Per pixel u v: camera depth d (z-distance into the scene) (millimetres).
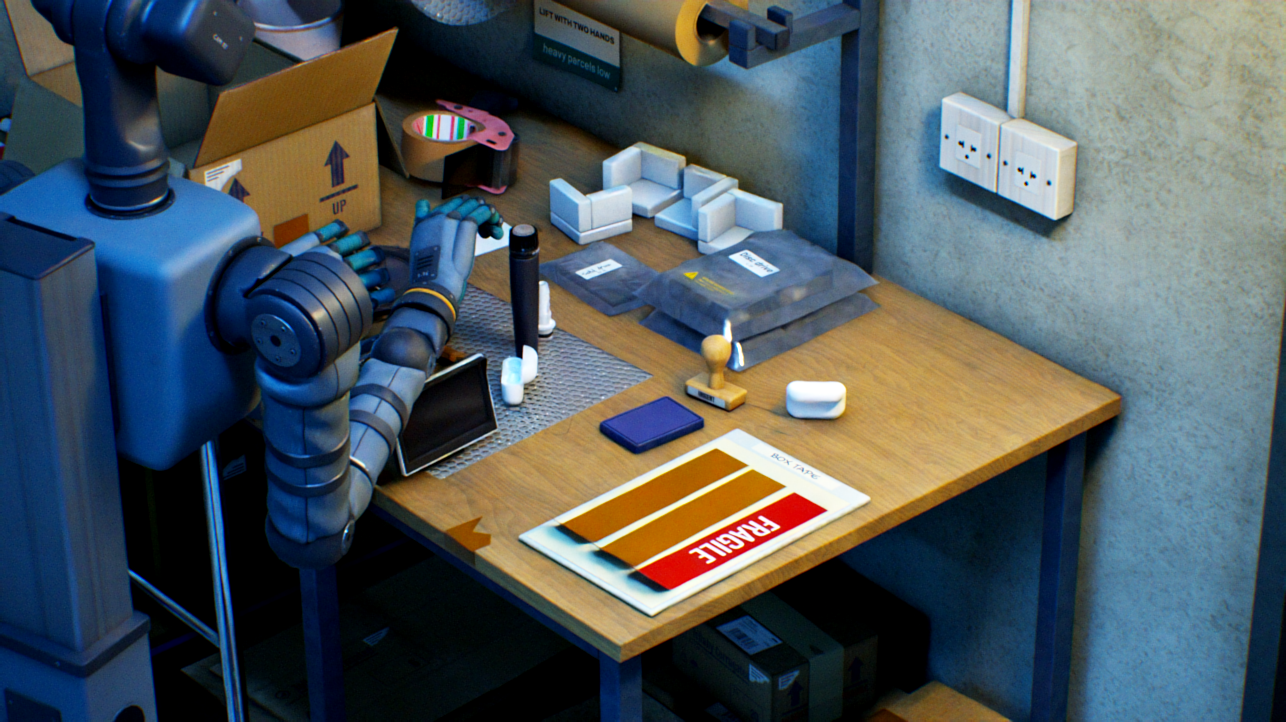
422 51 4250
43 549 2889
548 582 3163
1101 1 3306
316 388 2853
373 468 3109
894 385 3486
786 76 3729
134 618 2974
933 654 3887
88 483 2869
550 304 3650
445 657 4093
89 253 2785
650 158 3862
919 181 3616
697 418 3410
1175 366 3406
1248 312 3298
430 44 4258
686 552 3196
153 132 2863
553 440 3394
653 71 3916
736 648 3730
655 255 3749
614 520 3248
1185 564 3497
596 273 3688
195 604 4261
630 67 3948
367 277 3363
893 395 3468
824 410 3414
